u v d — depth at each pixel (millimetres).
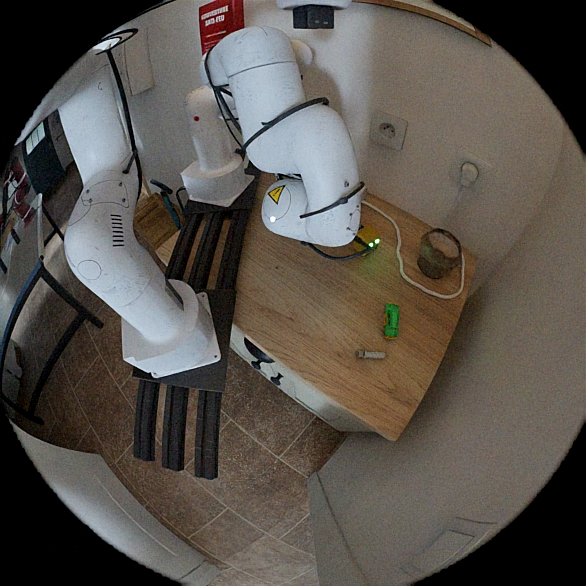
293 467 983
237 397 1170
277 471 972
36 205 1110
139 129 1203
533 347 197
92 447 907
